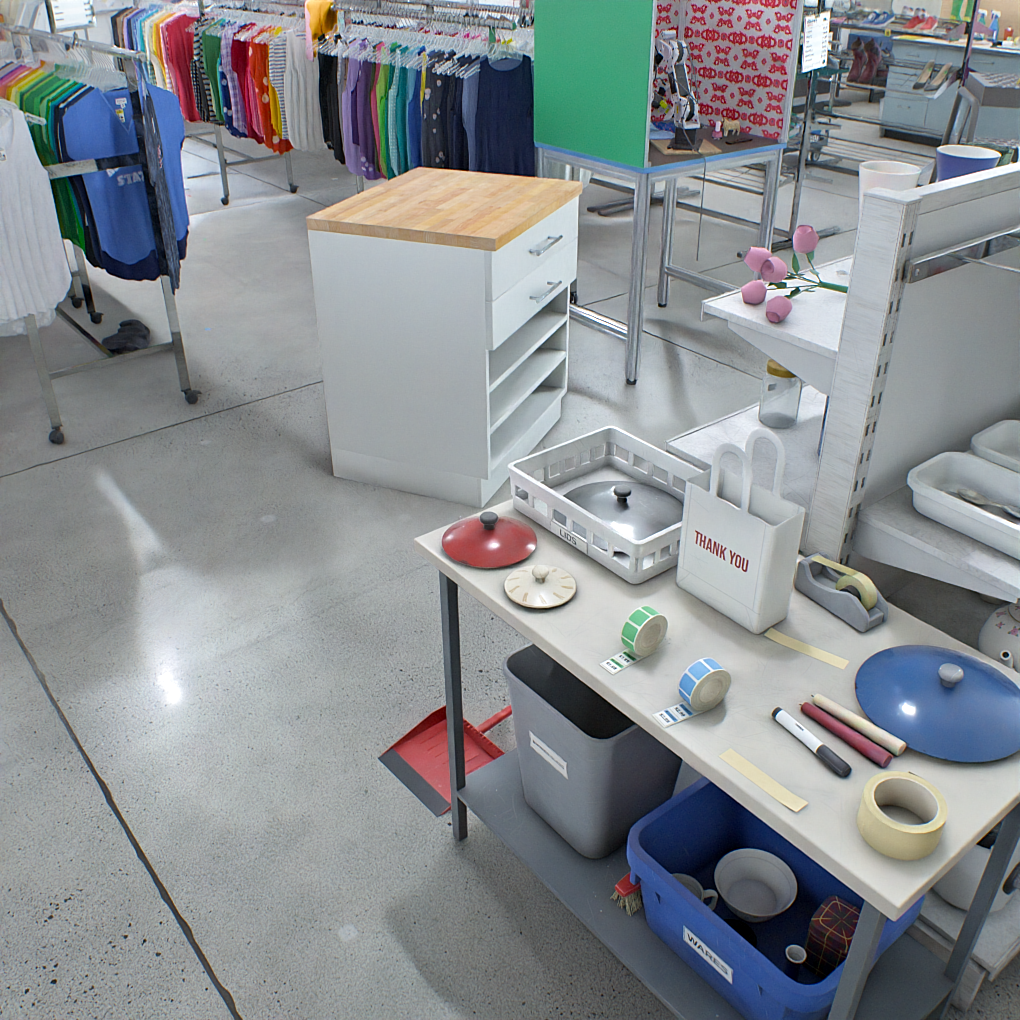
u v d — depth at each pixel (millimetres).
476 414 3204
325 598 2948
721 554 1548
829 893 1782
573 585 1640
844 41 13027
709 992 1690
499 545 1718
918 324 1572
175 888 2066
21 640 2779
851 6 5532
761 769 1304
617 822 1895
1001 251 1577
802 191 7178
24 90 3864
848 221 6485
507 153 4349
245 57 5689
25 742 2432
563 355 3781
